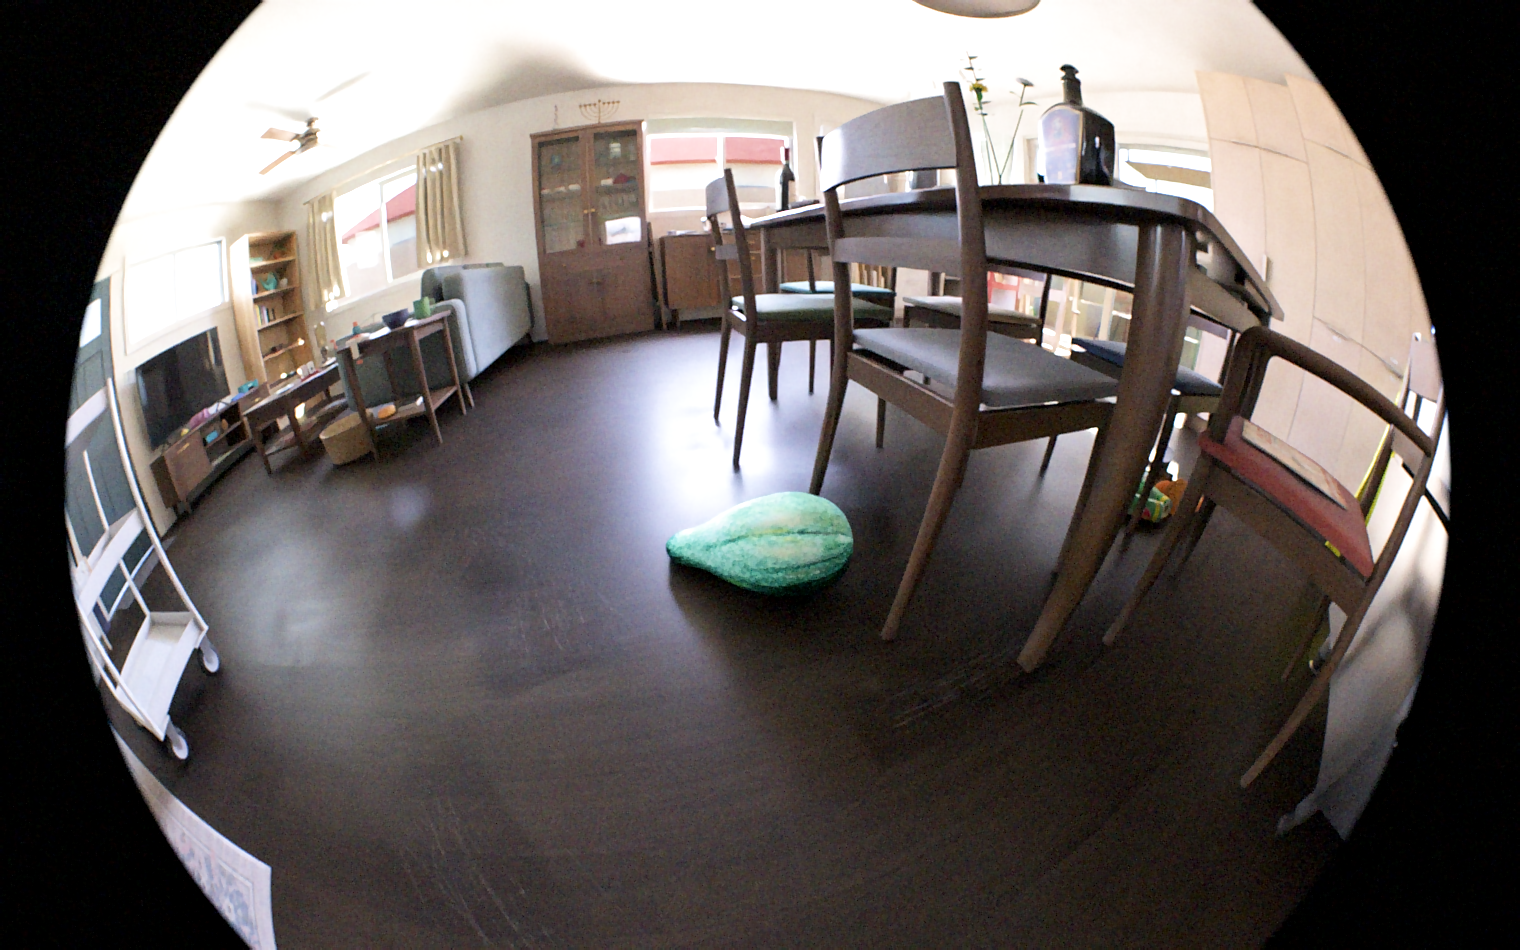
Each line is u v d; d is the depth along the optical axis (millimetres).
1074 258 419
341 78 770
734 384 2031
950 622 746
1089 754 451
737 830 439
